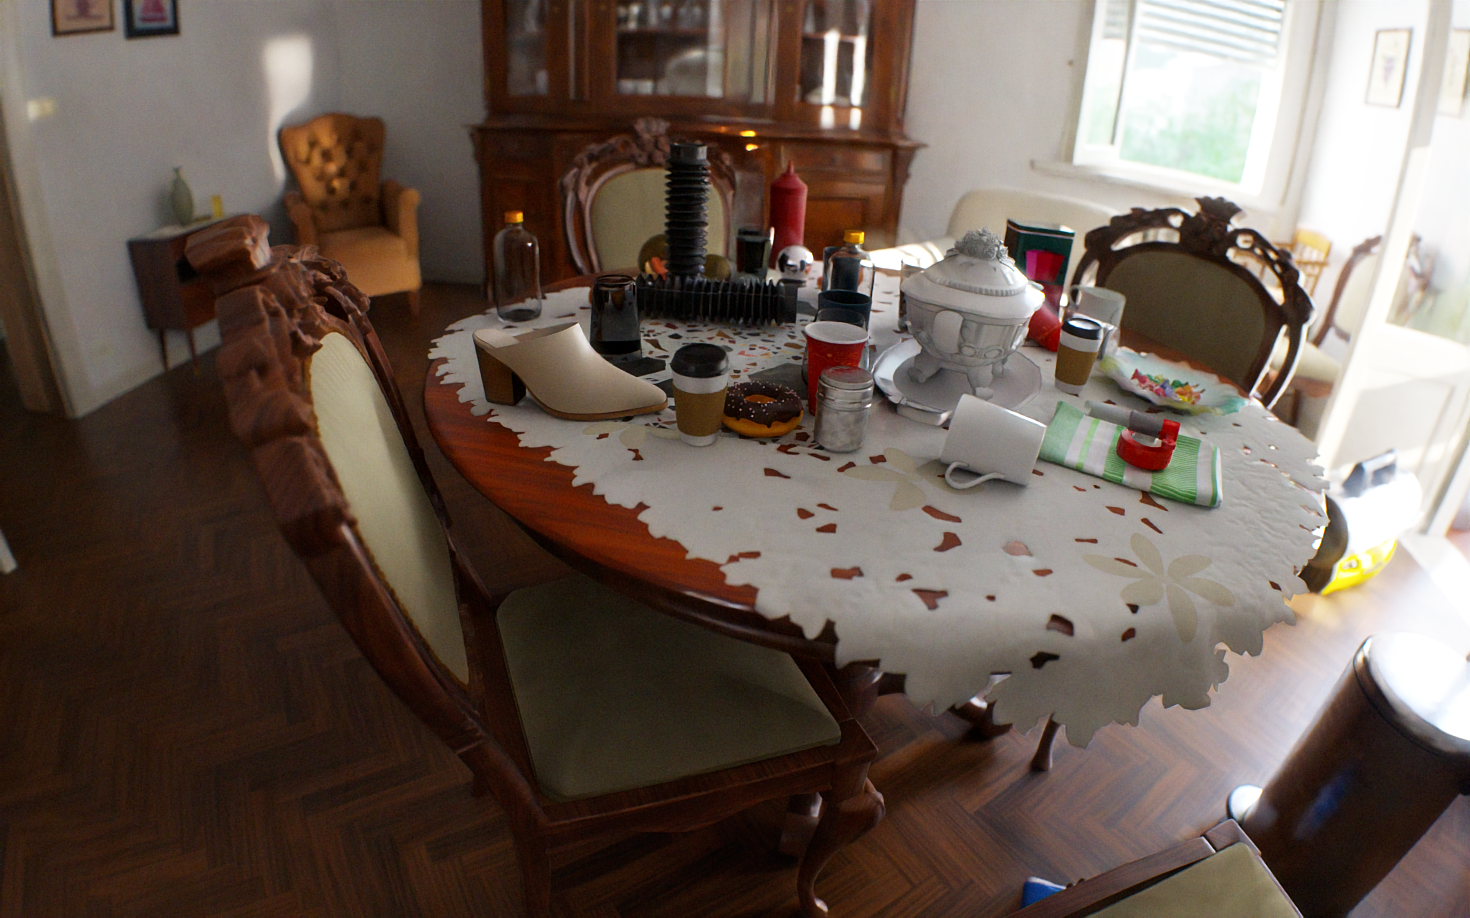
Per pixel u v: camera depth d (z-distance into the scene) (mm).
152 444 2412
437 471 2317
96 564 1771
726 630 718
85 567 1754
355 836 1172
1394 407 1914
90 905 943
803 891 1069
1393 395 1899
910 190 3501
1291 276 1167
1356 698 880
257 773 1261
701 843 1222
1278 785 1038
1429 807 772
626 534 690
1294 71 2697
